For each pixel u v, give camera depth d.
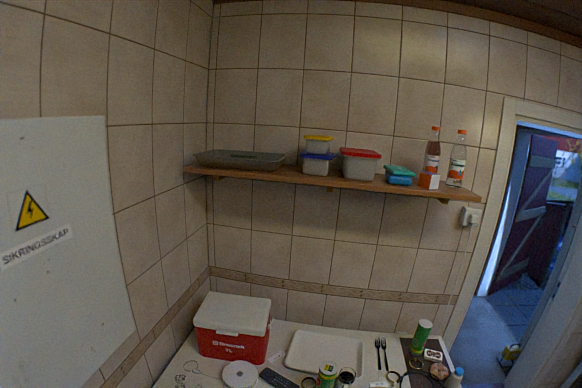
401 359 1.069
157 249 0.949
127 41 0.656
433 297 1.259
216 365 1.003
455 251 1.186
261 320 1.024
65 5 0.430
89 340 0.473
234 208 1.324
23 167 0.329
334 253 1.291
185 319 1.186
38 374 0.330
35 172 0.353
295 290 1.381
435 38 0.982
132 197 0.791
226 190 1.309
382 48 1.035
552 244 2.797
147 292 0.890
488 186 1.086
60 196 0.410
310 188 1.235
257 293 1.425
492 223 1.109
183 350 1.057
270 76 1.145
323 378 0.833
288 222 1.293
